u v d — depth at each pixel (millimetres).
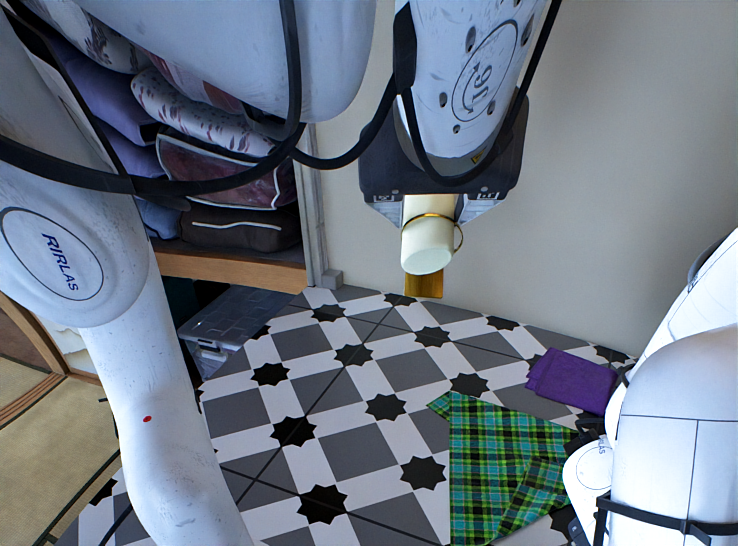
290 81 191
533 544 666
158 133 1427
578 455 434
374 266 1027
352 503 715
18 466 2066
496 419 810
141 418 374
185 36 189
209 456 380
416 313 1013
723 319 240
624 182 718
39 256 194
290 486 736
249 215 1479
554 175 739
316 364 913
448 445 781
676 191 711
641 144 694
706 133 682
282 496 725
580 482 426
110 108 1475
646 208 728
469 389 862
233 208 1521
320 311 1026
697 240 737
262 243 1522
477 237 876
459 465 753
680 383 175
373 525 690
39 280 199
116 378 378
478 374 887
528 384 865
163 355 385
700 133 682
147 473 344
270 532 686
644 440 194
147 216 1643
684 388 174
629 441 205
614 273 812
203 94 1285
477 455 765
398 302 1041
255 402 852
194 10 184
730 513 172
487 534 676
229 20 185
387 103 234
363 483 737
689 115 677
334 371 900
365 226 952
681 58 662
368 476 746
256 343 960
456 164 277
